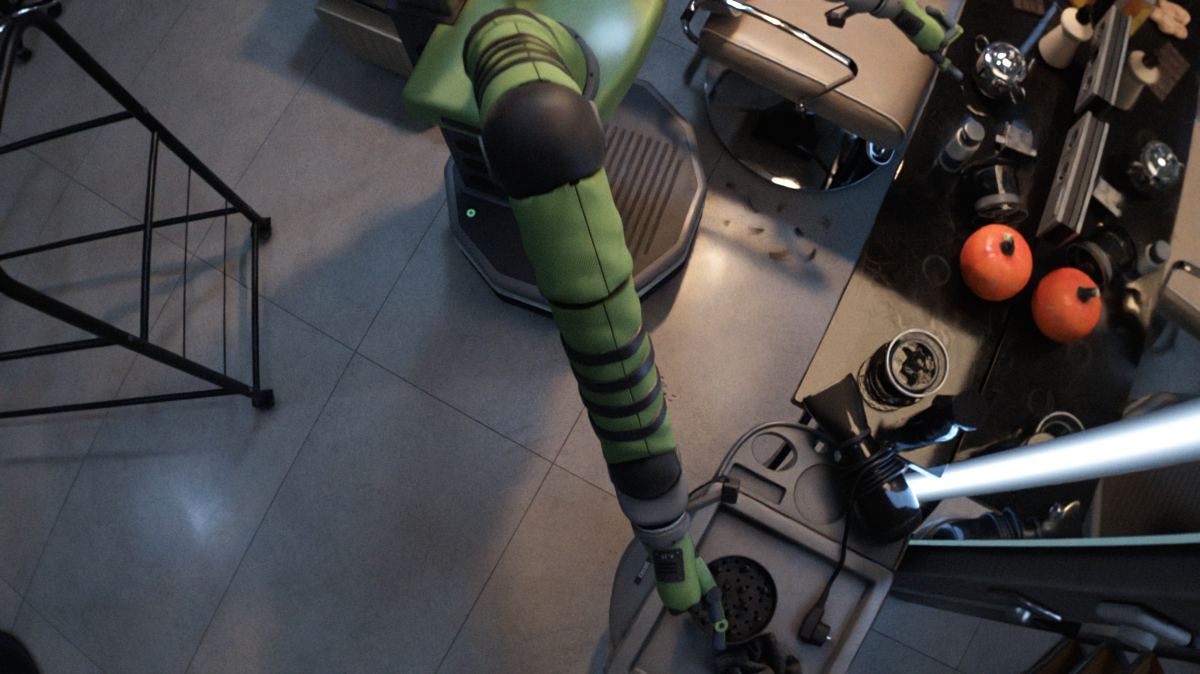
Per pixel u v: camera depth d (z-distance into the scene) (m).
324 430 2.231
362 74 2.451
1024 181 1.362
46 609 2.153
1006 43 1.336
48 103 2.516
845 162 2.300
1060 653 1.945
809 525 1.272
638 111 2.096
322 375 2.263
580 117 0.687
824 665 1.240
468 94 1.255
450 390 2.239
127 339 1.472
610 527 2.147
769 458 1.996
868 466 1.190
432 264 2.313
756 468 1.295
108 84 1.438
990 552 1.010
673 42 2.424
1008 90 1.345
